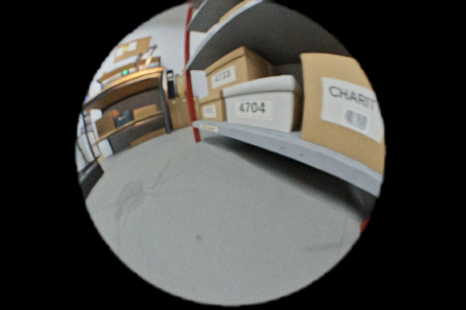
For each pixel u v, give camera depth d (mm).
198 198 208
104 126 374
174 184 252
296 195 179
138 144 813
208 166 334
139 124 1053
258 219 149
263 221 142
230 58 197
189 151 467
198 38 658
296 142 134
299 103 212
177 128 1164
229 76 240
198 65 334
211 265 69
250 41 168
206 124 361
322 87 75
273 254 77
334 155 83
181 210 172
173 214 159
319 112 98
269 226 130
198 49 205
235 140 549
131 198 168
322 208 119
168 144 624
